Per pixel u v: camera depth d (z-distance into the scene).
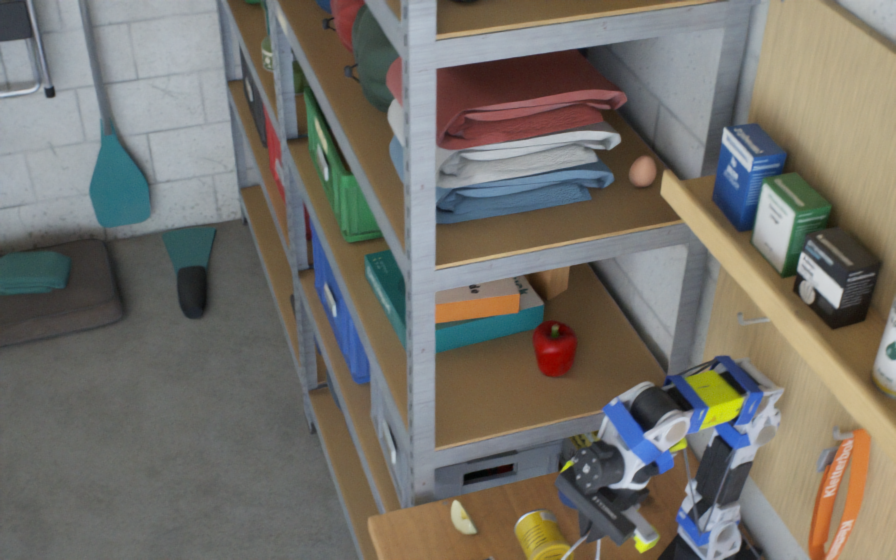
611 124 2.042
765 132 1.567
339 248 2.389
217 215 4.127
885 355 1.307
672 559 1.863
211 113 3.885
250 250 4.007
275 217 3.186
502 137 1.713
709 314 1.931
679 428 1.520
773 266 1.518
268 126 3.256
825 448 1.626
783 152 1.525
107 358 3.550
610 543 1.901
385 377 2.073
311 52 2.264
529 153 1.773
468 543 1.899
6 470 3.175
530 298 2.169
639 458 1.514
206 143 3.945
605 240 1.776
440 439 1.949
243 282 3.861
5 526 3.017
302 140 2.740
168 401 3.398
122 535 2.995
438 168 1.713
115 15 3.584
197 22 3.682
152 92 3.773
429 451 1.926
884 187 1.393
